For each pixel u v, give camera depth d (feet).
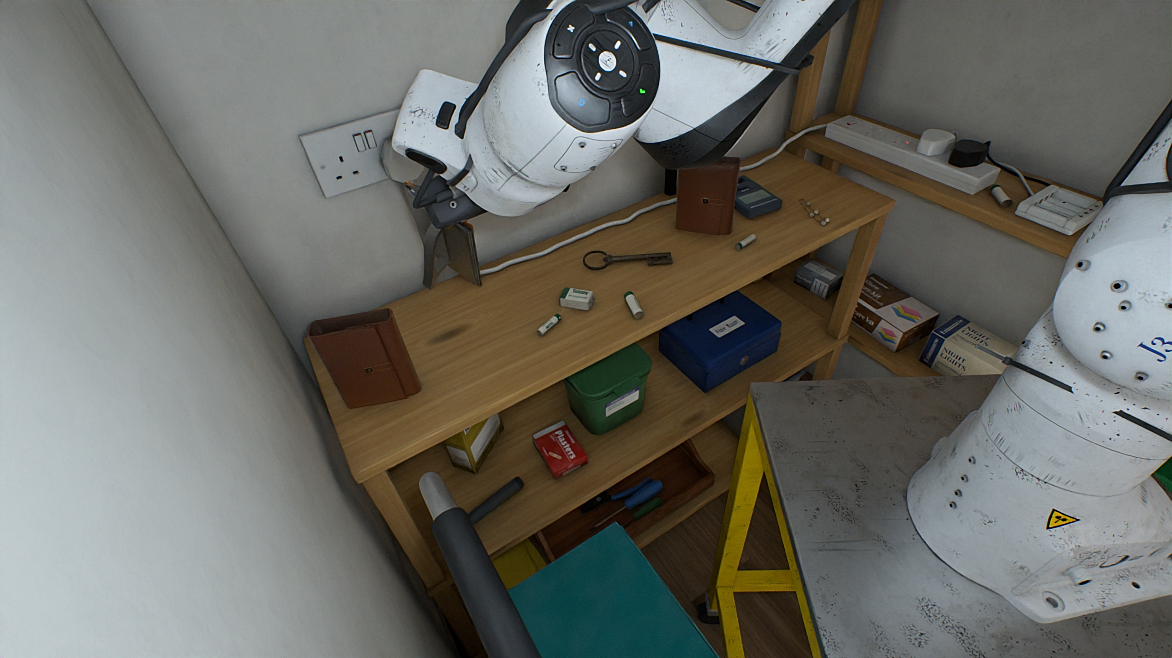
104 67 1.529
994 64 3.116
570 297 2.678
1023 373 1.364
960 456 1.628
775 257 2.889
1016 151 3.198
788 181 3.449
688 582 4.097
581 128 0.998
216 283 1.643
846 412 2.147
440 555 2.957
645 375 3.255
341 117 2.299
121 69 1.757
